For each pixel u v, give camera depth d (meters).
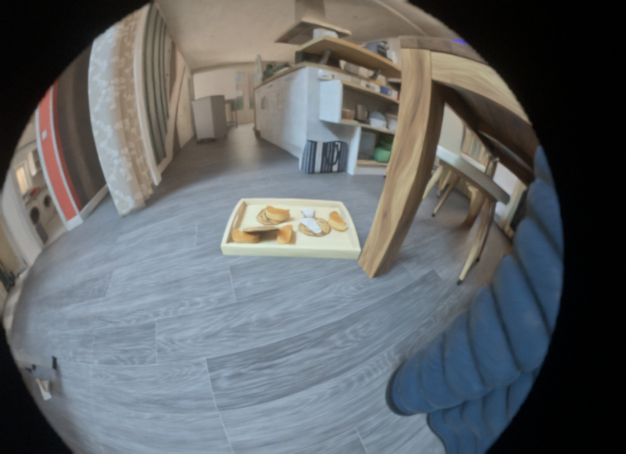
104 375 0.292
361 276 0.592
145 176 0.976
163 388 0.325
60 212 0.790
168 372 0.361
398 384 0.162
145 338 0.421
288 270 0.617
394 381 0.174
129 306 0.493
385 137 1.221
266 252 0.652
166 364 0.377
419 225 0.822
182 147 2.660
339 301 0.528
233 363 0.402
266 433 0.273
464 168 0.367
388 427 0.244
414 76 0.161
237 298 0.541
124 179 0.754
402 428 0.229
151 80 0.909
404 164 0.326
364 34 1.100
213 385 0.355
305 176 1.204
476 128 0.276
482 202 0.677
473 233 0.813
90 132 0.874
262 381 0.371
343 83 0.731
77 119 0.543
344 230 0.731
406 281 0.565
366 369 0.375
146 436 0.202
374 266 0.547
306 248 0.628
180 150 2.436
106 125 0.473
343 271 0.609
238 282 0.584
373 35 1.025
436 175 0.548
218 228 0.788
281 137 1.638
